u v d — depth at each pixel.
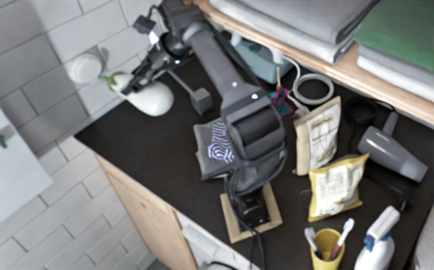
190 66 1.398
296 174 1.111
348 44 0.806
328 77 1.404
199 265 1.368
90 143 1.130
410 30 0.735
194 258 1.360
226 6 0.857
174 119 1.218
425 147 1.218
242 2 0.816
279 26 0.813
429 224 1.091
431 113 0.717
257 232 0.945
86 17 1.046
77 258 1.347
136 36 1.210
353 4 0.816
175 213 1.155
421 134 1.255
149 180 1.060
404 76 0.741
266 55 1.360
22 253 1.150
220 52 0.745
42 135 1.065
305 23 0.760
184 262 1.439
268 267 0.922
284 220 1.009
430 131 1.268
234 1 0.863
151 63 0.861
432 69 0.690
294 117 1.264
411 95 0.747
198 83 1.340
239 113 0.678
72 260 1.331
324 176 0.897
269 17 0.828
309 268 0.928
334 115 1.035
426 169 1.096
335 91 1.365
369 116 1.293
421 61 0.695
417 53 0.700
